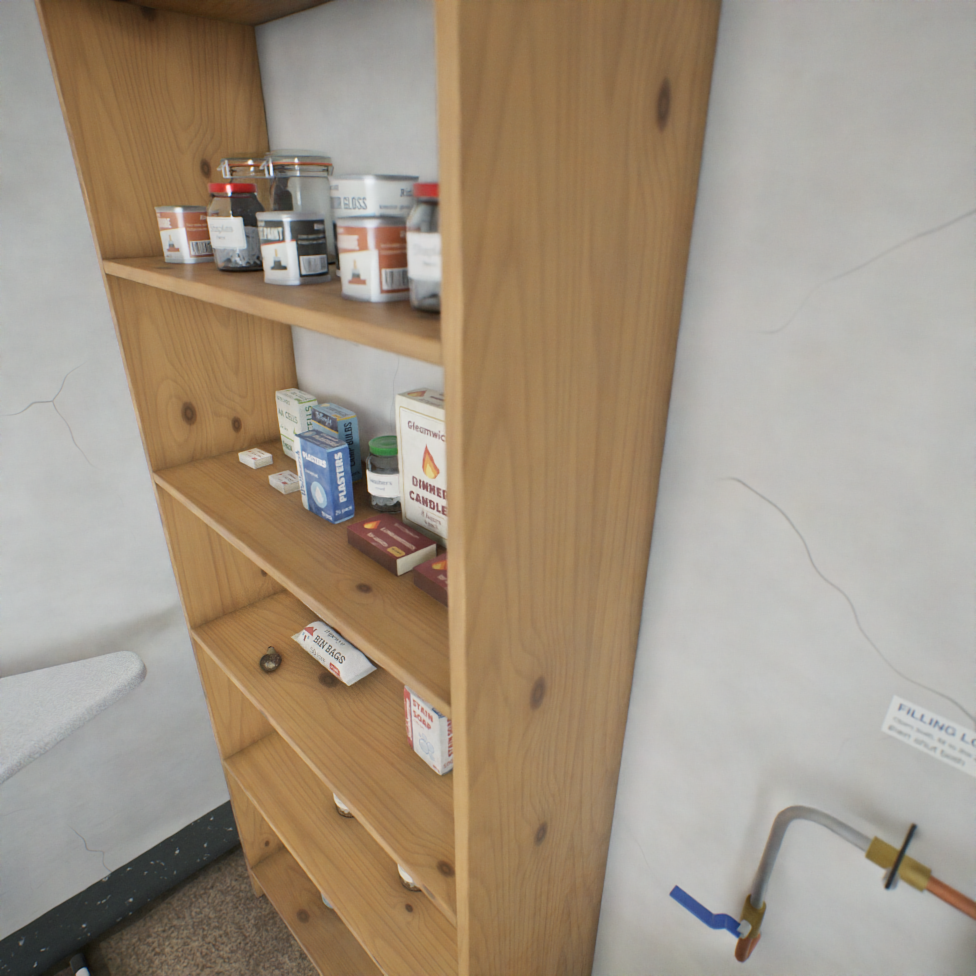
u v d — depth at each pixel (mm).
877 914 701
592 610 717
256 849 1600
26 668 1258
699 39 532
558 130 454
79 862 1467
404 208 769
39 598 1232
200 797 1657
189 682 1523
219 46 993
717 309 627
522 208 454
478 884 738
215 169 1044
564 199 481
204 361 1132
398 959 1068
